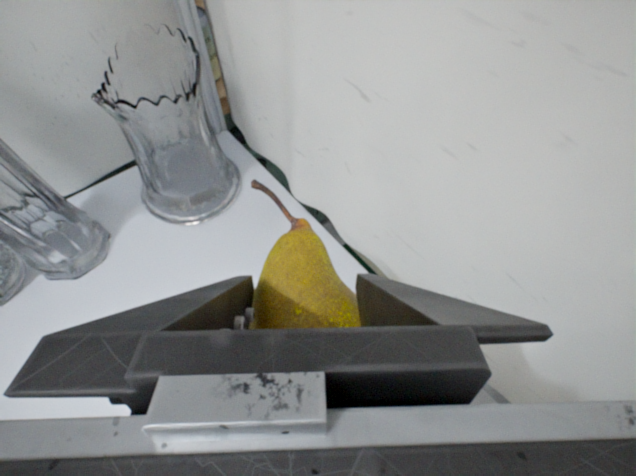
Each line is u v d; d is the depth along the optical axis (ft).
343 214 1.428
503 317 0.206
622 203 0.573
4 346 1.253
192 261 1.467
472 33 0.613
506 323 0.190
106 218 1.562
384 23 0.758
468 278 1.001
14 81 1.208
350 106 1.020
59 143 1.443
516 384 1.114
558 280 0.750
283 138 1.532
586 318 0.733
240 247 1.513
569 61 0.536
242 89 1.512
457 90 0.701
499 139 0.702
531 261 0.784
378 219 1.242
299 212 1.627
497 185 0.769
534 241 0.750
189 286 1.407
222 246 1.512
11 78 1.197
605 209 0.599
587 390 0.875
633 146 0.522
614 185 0.569
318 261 0.513
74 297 1.361
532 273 0.799
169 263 1.457
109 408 1.163
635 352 0.695
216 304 0.296
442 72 0.703
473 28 0.607
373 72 0.864
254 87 1.427
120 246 1.490
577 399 0.930
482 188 0.808
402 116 0.858
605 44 0.492
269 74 1.302
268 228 1.572
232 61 1.469
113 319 0.213
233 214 1.605
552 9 0.511
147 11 1.330
